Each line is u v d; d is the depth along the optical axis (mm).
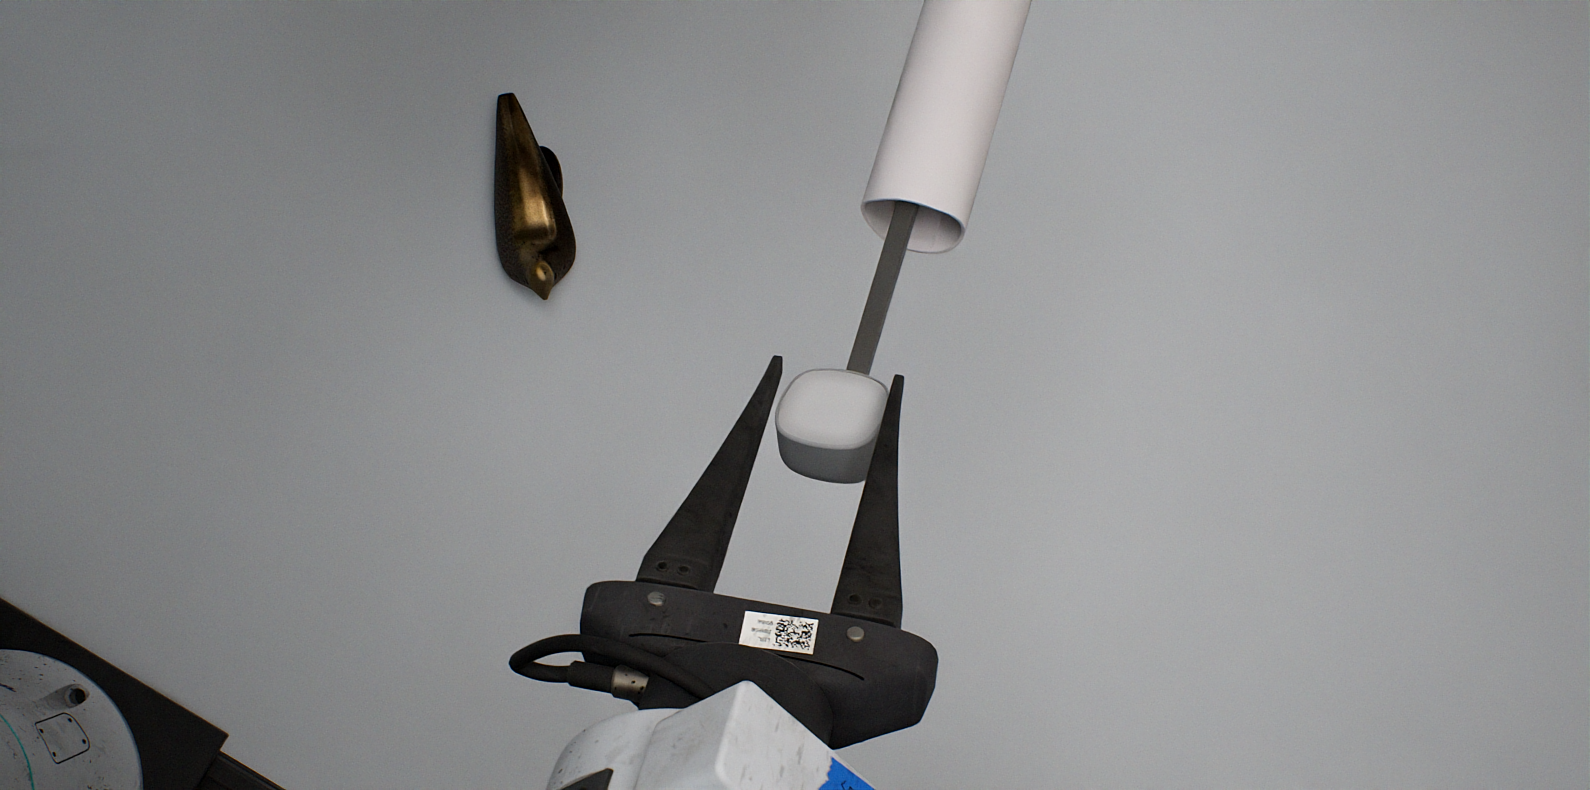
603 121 1225
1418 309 1211
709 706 569
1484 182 1222
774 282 1212
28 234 1214
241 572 1188
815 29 1233
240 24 1232
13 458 1196
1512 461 1199
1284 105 1228
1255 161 1223
